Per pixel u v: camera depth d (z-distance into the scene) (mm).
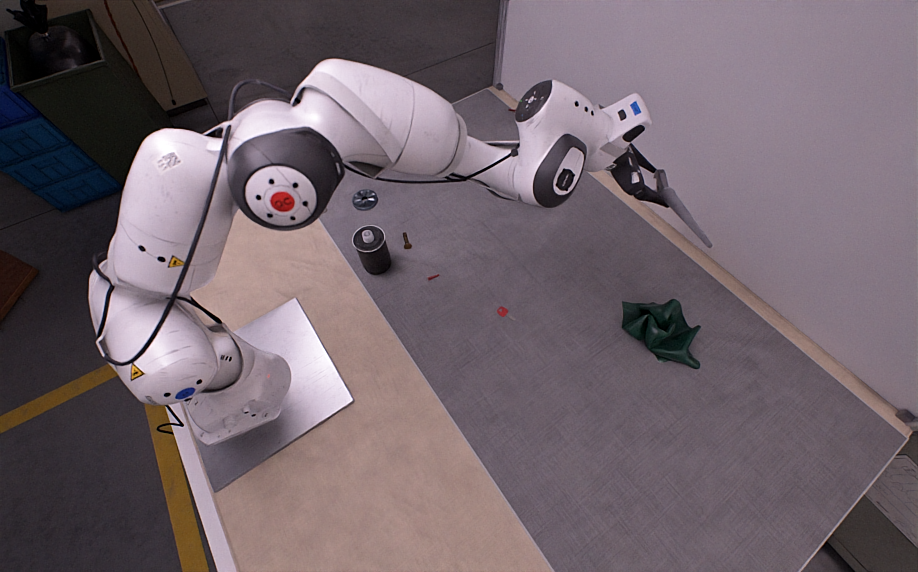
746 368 855
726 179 859
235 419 755
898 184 629
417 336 901
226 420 743
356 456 777
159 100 2325
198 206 412
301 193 383
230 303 950
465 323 916
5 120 1674
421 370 861
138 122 1869
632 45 880
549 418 808
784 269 855
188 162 390
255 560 695
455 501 737
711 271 979
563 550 696
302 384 836
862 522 1121
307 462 773
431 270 989
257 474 763
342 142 420
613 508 727
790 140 722
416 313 930
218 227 447
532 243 1026
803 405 815
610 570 681
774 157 758
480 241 1031
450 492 744
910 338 725
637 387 837
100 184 2070
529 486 747
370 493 745
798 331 898
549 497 737
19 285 1813
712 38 741
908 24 536
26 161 1814
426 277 979
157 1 3155
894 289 707
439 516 725
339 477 759
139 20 2009
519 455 774
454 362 869
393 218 1073
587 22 945
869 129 624
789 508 724
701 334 895
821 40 617
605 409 816
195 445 791
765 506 726
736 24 699
